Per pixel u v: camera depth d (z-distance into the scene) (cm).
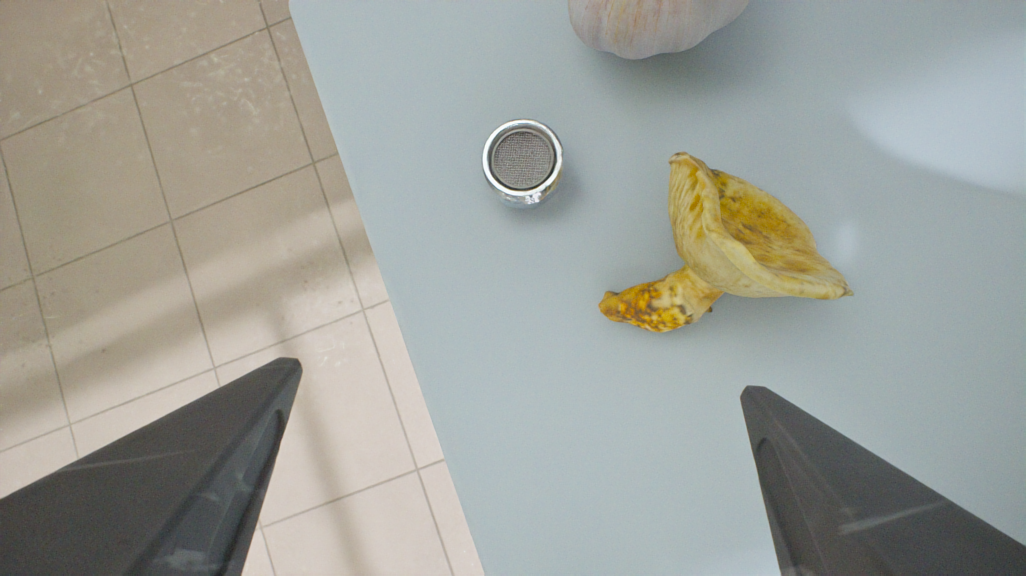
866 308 17.7
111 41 113.7
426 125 19.9
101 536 5.8
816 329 17.8
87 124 112.1
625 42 16.7
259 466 8.3
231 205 107.0
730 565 17.3
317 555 98.0
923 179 18.0
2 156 113.1
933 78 18.3
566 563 17.7
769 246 16.2
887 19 18.7
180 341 104.9
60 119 112.8
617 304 17.5
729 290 15.1
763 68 18.9
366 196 19.8
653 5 15.8
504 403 18.5
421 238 19.4
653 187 18.8
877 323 17.6
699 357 18.0
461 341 18.9
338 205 104.9
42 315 108.3
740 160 18.6
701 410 17.9
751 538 17.3
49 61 114.6
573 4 17.1
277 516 99.4
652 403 18.0
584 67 19.5
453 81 19.9
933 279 17.6
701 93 19.0
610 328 18.4
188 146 109.3
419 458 98.1
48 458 104.9
